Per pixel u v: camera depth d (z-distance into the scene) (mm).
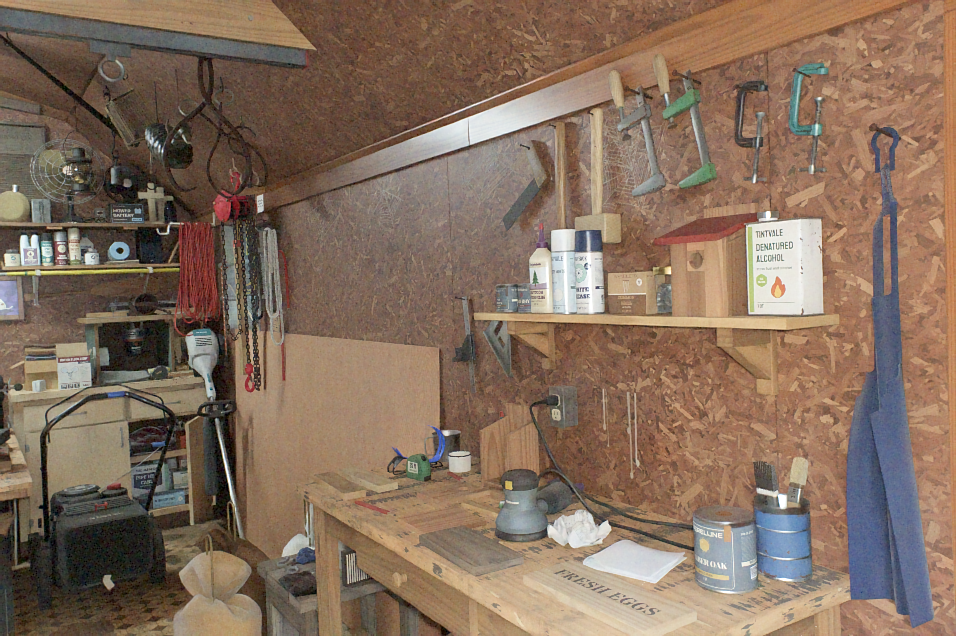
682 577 1451
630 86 1808
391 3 2186
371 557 1907
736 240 1499
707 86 1649
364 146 3003
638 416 1877
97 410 4557
